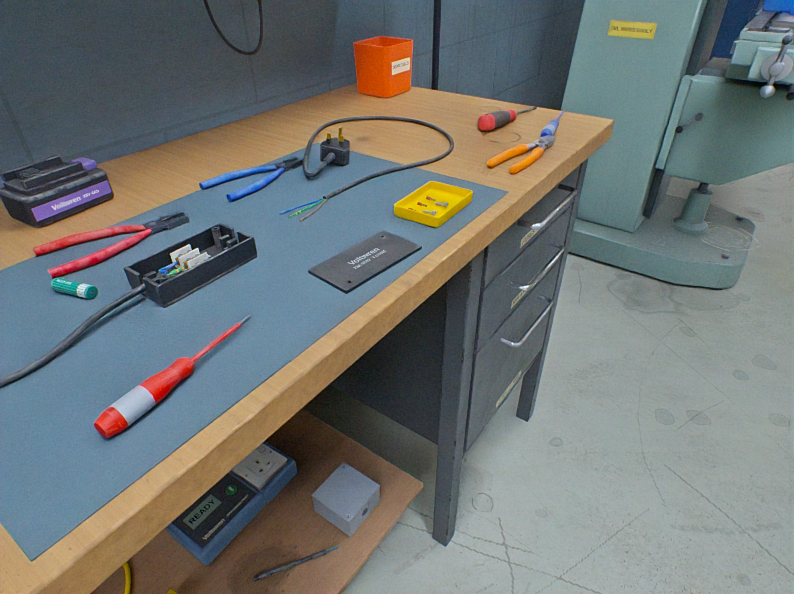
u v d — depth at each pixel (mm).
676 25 1741
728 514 1270
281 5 1047
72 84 789
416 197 713
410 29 1413
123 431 389
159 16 859
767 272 2162
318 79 1198
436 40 1431
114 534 329
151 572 973
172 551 1005
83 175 695
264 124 1019
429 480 1356
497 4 1750
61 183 674
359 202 716
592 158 2123
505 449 1435
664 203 2419
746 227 2218
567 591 1125
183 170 824
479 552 1198
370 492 1045
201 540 975
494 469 1382
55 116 784
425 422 1079
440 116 1053
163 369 444
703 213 2144
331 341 476
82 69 793
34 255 609
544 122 1014
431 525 1253
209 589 946
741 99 1749
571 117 1040
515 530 1241
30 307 520
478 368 941
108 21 800
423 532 1239
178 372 420
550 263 967
